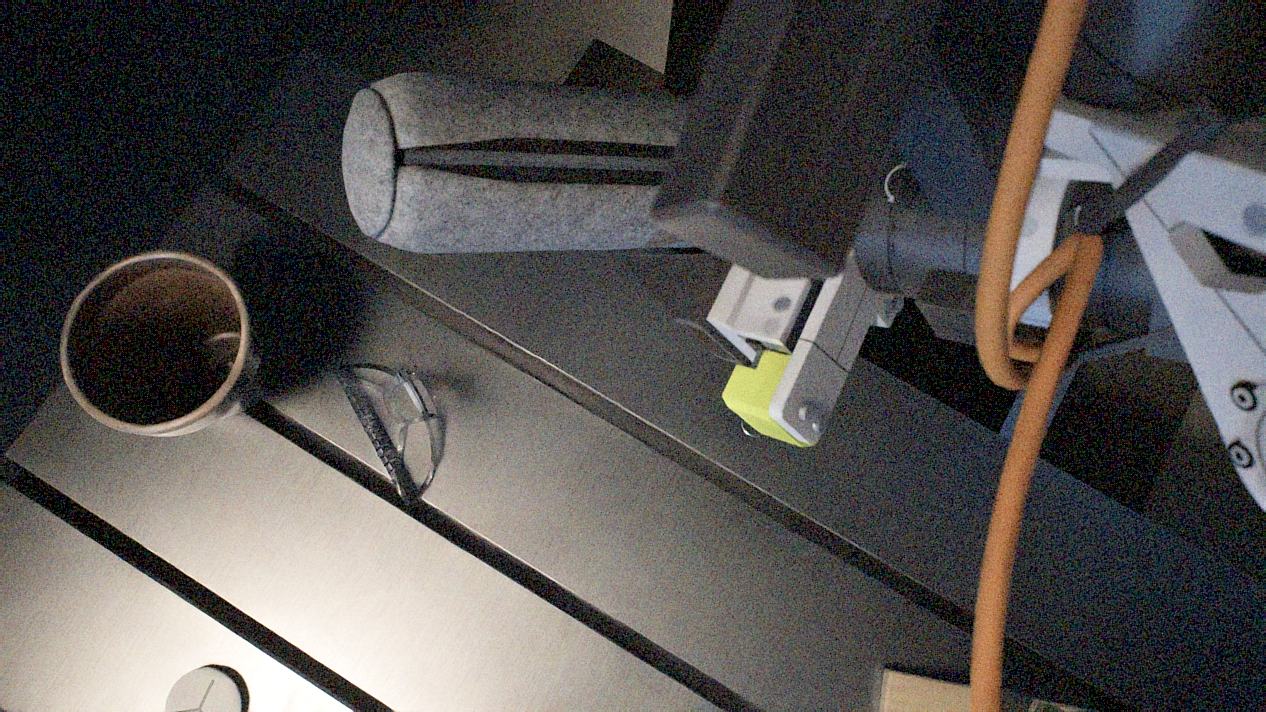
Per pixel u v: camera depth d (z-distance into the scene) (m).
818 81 0.140
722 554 0.563
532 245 0.299
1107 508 0.569
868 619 0.555
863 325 0.278
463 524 0.590
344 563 0.562
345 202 0.613
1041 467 0.574
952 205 0.226
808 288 0.266
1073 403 0.907
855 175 0.144
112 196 0.749
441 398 0.585
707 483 0.573
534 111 0.278
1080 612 0.555
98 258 0.729
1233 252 0.190
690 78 0.918
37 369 0.717
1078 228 0.184
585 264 0.604
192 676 0.539
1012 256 0.138
